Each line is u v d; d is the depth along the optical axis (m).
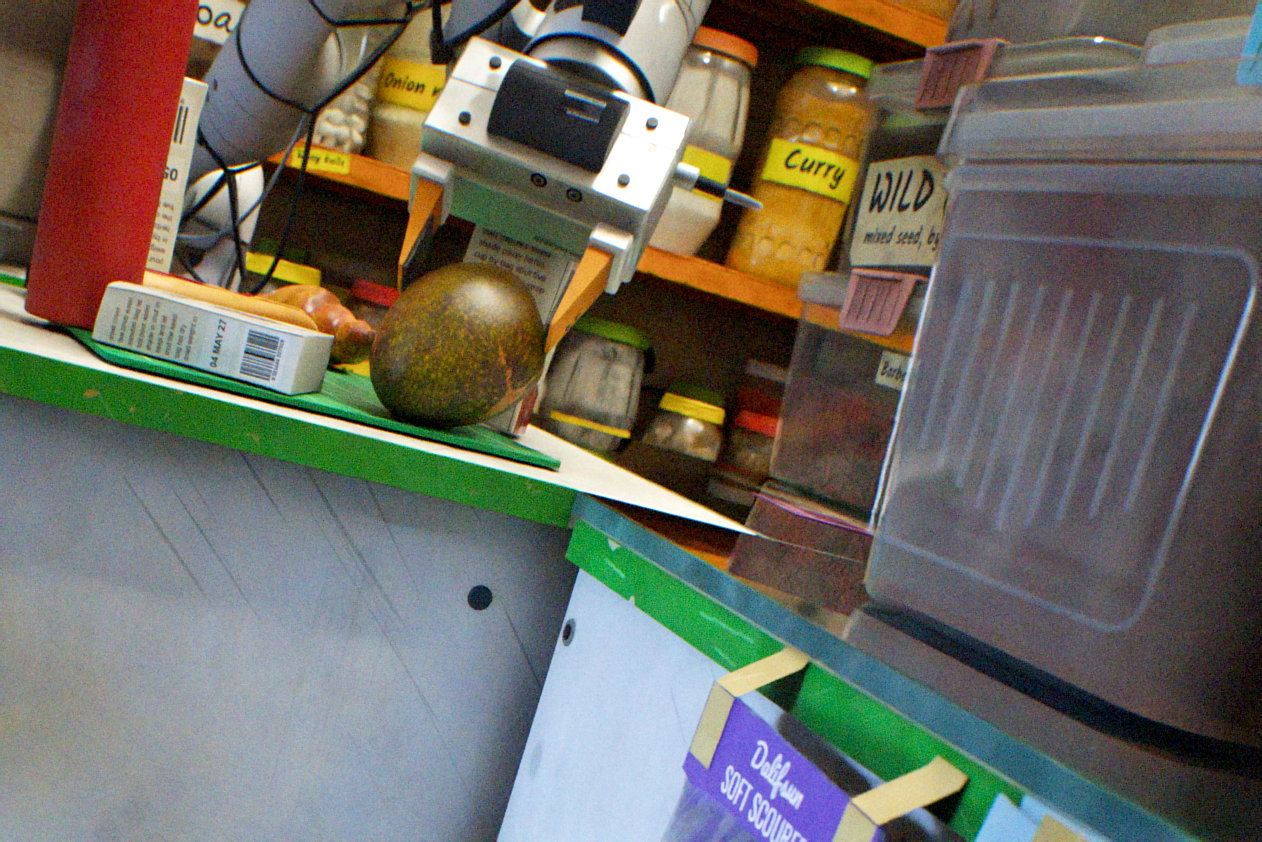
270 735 0.721
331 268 2.251
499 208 0.746
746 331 2.416
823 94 2.305
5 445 0.649
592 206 0.726
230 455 0.670
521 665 0.735
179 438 0.663
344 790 0.739
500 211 0.748
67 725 0.699
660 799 0.581
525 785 0.715
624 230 0.732
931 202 1.067
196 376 0.664
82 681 0.693
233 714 0.714
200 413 0.639
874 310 1.082
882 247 1.125
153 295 0.677
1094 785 0.347
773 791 0.449
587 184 0.719
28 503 0.659
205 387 0.673
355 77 1.159
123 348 0.685
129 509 0.669
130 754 0.710
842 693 0.460
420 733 0.737
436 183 0.731
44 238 0.727
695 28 0.779
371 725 0.730
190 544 0.681
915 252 1.082
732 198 0.751
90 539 0.671
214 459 0.669
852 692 0.455
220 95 1.231
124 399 0.631
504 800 0.759
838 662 0.457
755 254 2.095
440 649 0.723
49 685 0.690
